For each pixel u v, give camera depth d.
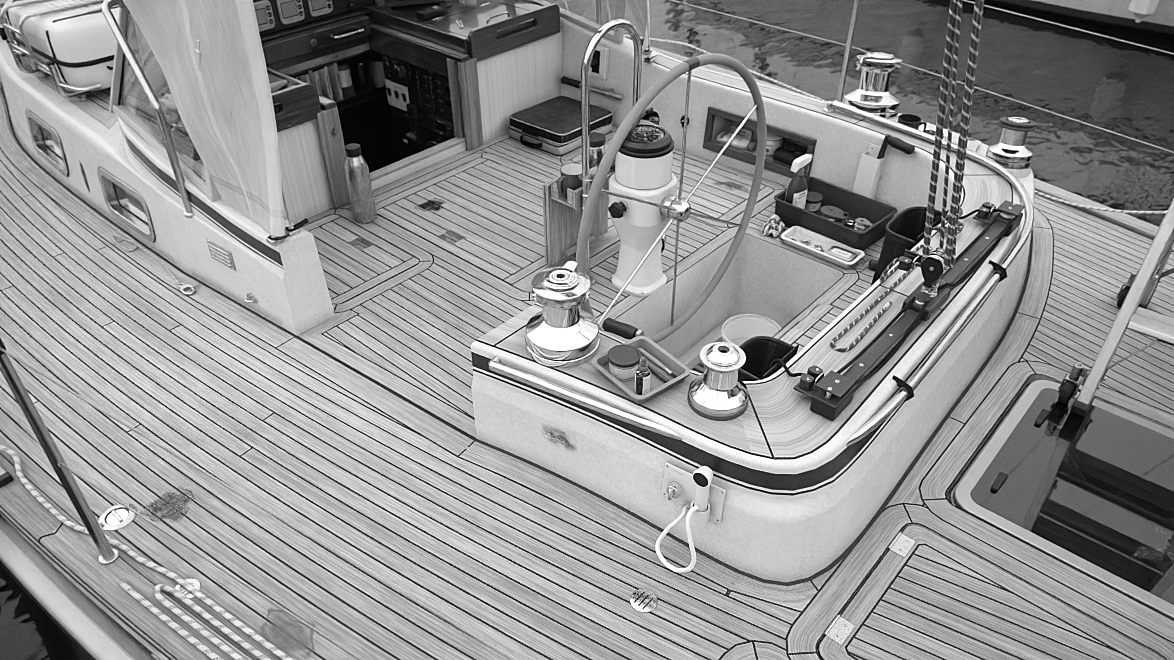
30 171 3.490
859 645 1.755
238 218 2.508
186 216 2.655
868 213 3.109
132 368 2.475
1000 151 2.983
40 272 2.884
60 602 2.276
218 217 2.563
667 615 1.812
